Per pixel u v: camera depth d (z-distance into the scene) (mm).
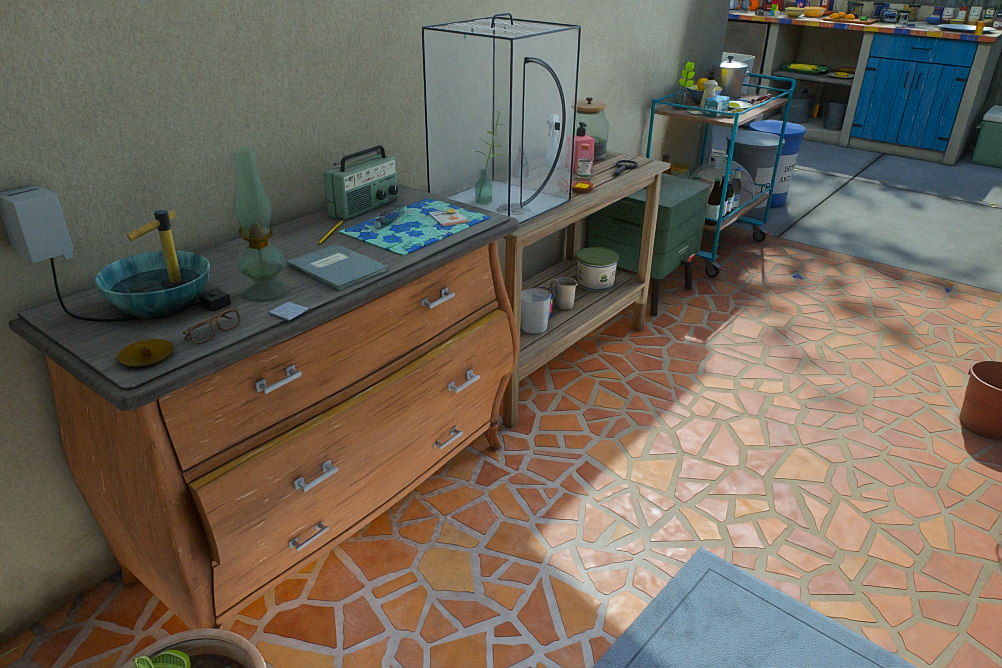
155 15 1694
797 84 6393
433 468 2298
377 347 1895
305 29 2009
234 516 1617
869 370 3042
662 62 3601
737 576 2086
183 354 1498
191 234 1938
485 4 2520
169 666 1629
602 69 3209
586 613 1979
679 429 2684
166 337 1556
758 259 4001
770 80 6119
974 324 3386
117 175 1742
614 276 3125
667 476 2461
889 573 2106
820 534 2238
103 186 1725
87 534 1979
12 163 1564
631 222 3304
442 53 2436
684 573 2094
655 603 2002
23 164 1581
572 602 2010
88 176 1692
